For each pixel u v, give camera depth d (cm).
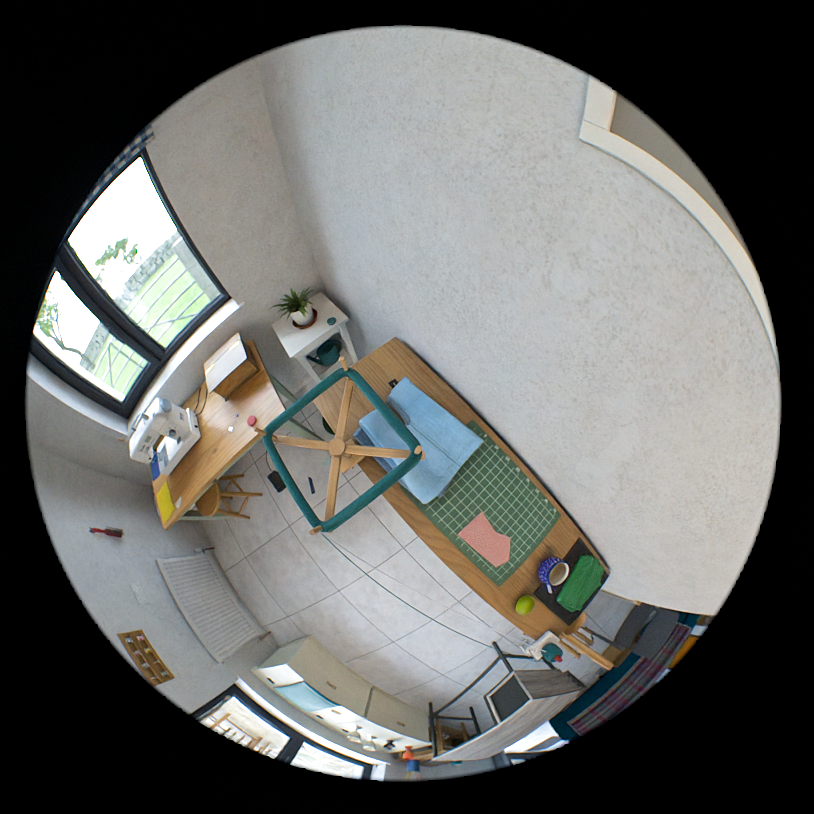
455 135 13.5
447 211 27.2
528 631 35.7
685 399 11.4
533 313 29.7
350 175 33.0
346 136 21.7
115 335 34.3
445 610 103.1
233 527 125.4
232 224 51.8
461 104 7.8
